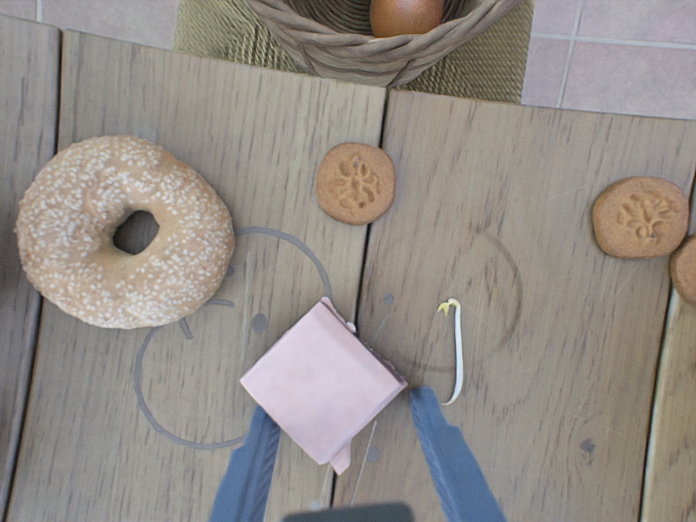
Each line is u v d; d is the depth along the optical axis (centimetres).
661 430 23.3
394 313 22.6
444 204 22.3
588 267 22.7
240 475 16.7
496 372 22.9
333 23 51.1
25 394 22.4
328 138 21.9
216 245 19.9
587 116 22.3
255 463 17.4
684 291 22.4
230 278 22.2
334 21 51.0
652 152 22.5
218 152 21.8
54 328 22.1
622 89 98.1
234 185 21.9
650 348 23.0
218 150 21.8
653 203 21.9
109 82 21.5
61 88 21.5
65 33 21.4
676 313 23.0
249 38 52.2
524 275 22.6
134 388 22.4
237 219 22.0
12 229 21.8
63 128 21.6
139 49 21.5
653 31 97.6
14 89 21.4
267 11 34.8
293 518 10.4
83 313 19.7
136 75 21.5
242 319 22.3
